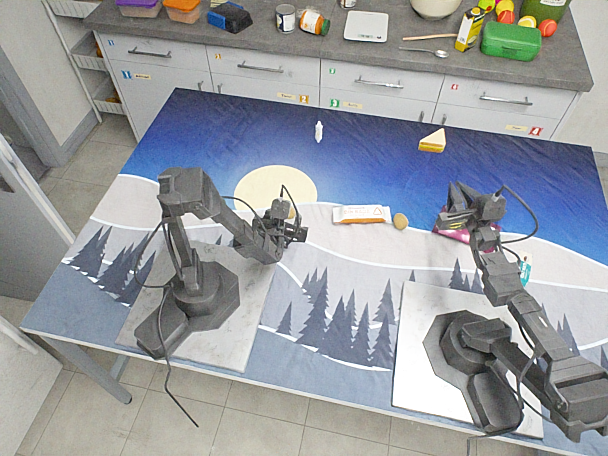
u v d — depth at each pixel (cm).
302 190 143.2
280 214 107.9
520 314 79.5
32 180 126.4
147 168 148.9
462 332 98.4
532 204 140.0
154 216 136.4
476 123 185.6
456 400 101.6
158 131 160.4
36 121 230.2
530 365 76.5
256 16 184.8
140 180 145.6
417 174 147.8
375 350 110.6
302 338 112.4
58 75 242.1
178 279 111.5
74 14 221.3
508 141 157.9
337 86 185.8
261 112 167.2
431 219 136.1
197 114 166.3
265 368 107.7
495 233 90.9
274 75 188.2
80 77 254.0
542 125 179.5
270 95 197.1
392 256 127.7
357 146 156.0
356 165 150.2
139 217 136.1
